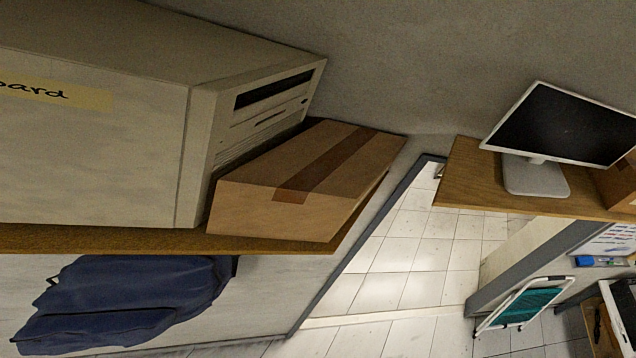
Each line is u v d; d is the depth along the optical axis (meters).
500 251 1.954
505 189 0.543
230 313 1.006
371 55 0.480
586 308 1.937
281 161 0.405
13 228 0.322
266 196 0.373
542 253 1.422
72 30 0.257
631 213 0.690
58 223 0.335
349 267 1.657
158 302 0.597
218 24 0.399
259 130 0.391
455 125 0.633
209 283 0.648
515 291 1.561
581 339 1.932
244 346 1.193
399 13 0.444
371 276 1.669
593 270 1.674
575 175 0.747
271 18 0.409
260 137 0.409
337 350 1.316
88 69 0.235
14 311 0.729
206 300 0.683
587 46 0.568
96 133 0.273
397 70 0.510
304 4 0.406
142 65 0.258
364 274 1.661
